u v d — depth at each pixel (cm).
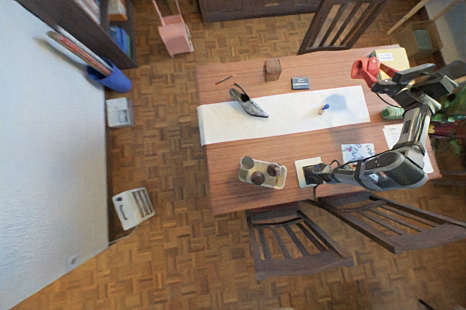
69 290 131.6
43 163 95.4
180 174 148.7
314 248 143.8
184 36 140.5
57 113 107.2
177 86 161.1
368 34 178.9
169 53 158.5
